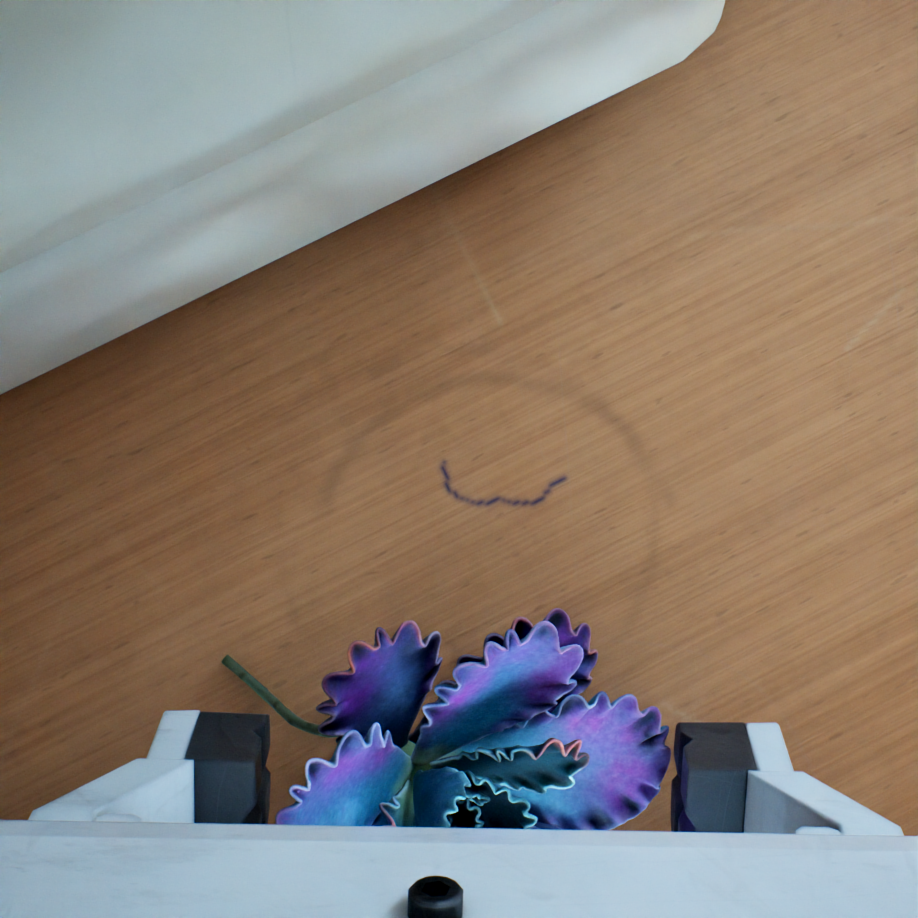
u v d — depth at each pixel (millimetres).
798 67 307
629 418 298
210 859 208
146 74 220
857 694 292
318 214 271
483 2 225
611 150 304
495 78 251
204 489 295
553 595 293
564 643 266
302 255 301
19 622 291
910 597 294
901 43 308
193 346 298
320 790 243
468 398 298
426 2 223
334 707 249
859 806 243
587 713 266
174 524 294
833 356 300
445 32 227
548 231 302
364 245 301
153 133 220
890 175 304
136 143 220
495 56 246
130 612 292
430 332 299
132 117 220
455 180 303
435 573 294
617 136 305
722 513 296
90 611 292
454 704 255
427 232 302
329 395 298
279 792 288
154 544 294
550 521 295
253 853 210
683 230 303
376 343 299
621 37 261
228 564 293
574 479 296
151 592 292
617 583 294
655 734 269
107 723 289
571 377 299
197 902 200
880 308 301
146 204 239
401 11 223
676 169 304
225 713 263
